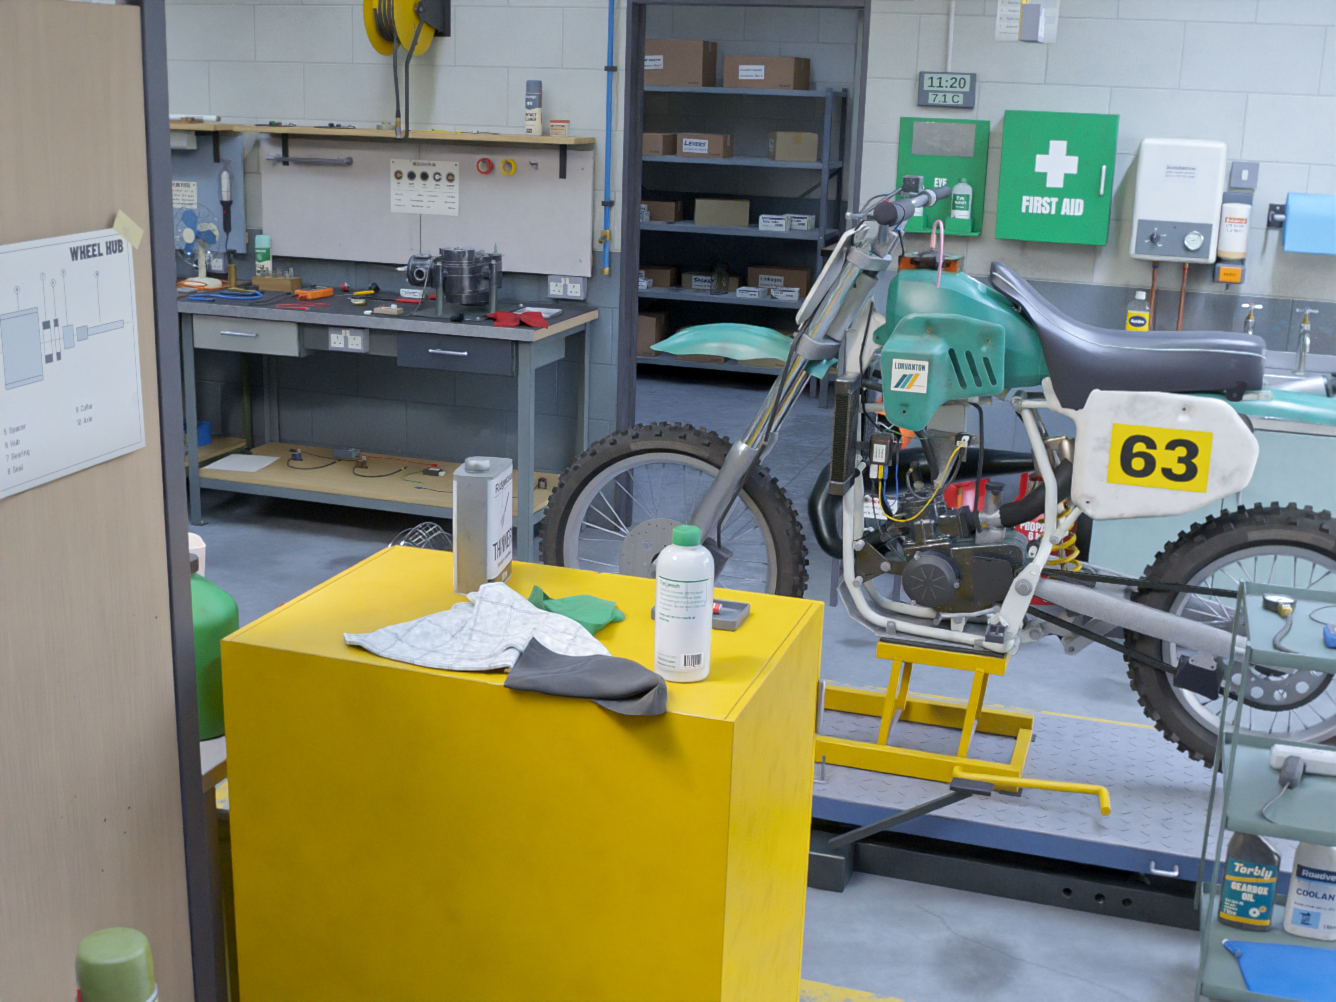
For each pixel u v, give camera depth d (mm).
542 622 1986
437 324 5546
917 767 3599
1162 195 5065
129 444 1758
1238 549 3401
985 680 3813
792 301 9019
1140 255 5134
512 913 1919
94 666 1754
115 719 1802
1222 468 3276
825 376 8735
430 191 6107
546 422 6228
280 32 6188
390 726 1910
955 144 5458
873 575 3668
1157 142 5033
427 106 6065
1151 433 3313
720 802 1790
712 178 9403
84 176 1645
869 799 3498
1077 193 5247
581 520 3915
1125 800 3526
